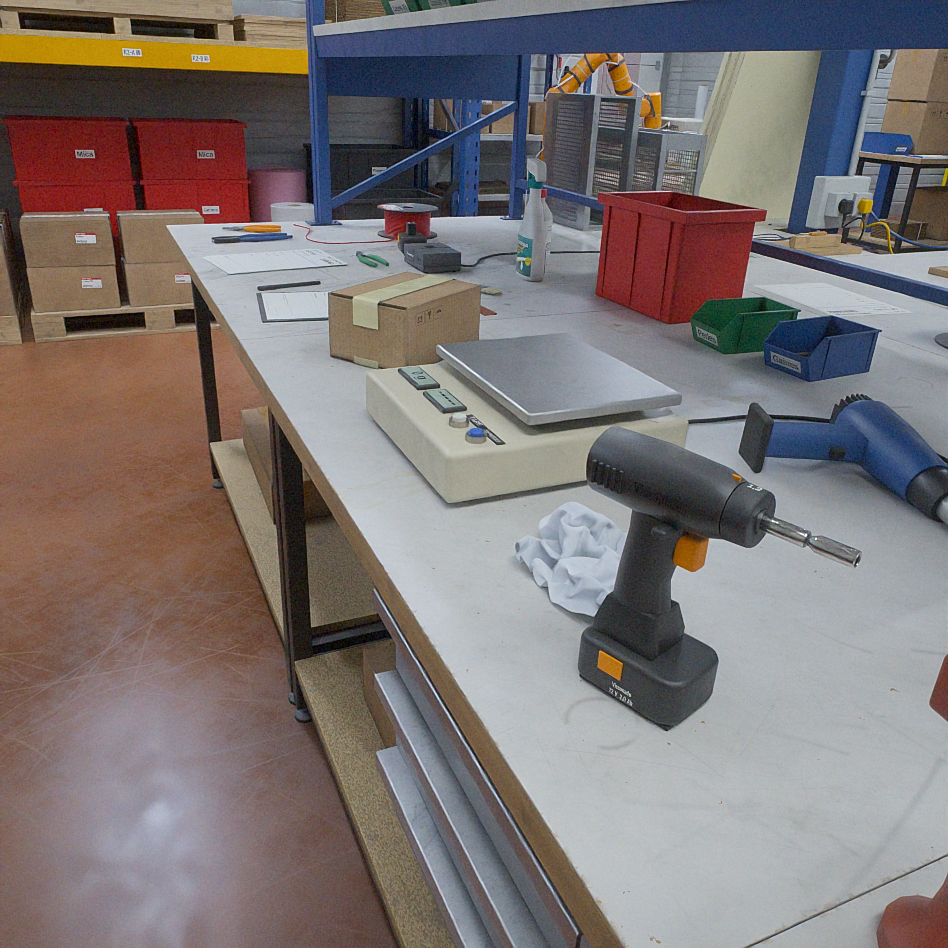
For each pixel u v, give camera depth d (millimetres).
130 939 1346
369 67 2465
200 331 2566
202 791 1626
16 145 4136
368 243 2343
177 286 4351
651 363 1431
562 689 654
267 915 1393
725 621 746
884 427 1002
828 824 544
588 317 1696
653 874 504
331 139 5340
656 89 9969
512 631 721
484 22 1417
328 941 1356
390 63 2484
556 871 532
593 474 602
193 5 3873
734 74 2641
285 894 1430
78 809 1576
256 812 1585
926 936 446
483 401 1032
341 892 1438
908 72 6747
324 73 2407
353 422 1138
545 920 674
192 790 1628
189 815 1573
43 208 4293
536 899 685
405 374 1096
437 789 823
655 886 496
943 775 587
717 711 638
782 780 577
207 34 4263
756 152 2859
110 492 2744
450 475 895
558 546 831
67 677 1912
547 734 609
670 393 996
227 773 1670
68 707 1823
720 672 681
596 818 541
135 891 1424
